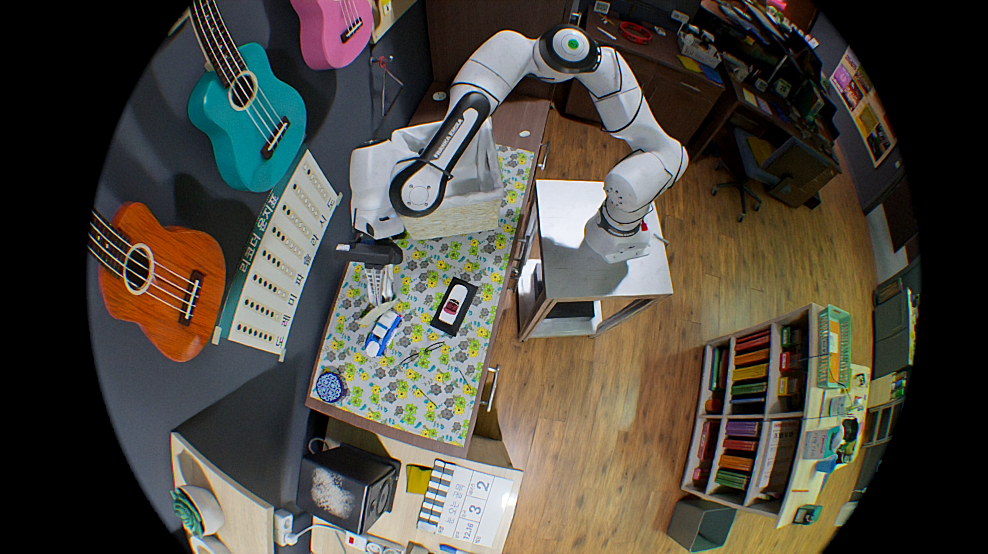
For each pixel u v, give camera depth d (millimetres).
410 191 564
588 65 535
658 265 1010
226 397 478
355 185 613
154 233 219
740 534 1367
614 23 1611
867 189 2227
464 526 814
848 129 2435
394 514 815
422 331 878
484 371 856
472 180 997
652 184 654
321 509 586
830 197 2346
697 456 1501
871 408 1531
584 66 534
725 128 2400
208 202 377
